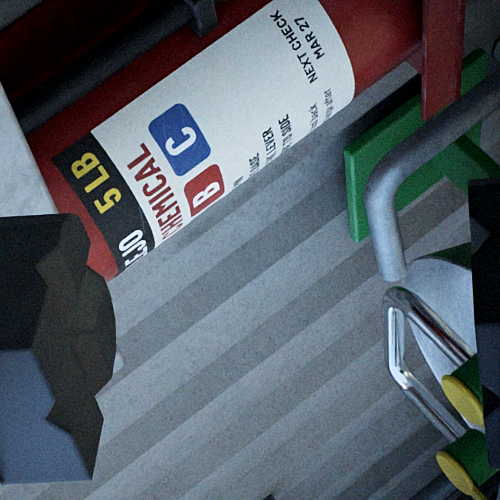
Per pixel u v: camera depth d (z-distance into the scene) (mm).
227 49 664
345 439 1601
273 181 993
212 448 1333
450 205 1253
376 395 1500
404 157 847
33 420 110
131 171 654
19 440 112
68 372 114
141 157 655
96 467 1185
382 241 889
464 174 1071
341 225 1120
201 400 1205
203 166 670
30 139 653
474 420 902
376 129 1024
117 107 656
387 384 1502
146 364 1073
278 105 676
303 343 1247
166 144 658
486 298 96
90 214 652
